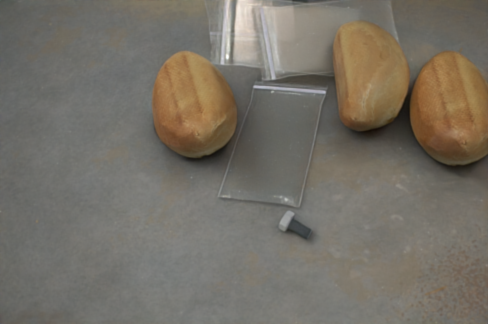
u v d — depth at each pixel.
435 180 0.741
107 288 0.703
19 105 0.905
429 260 0.678
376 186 0.746
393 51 0.750
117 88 0.901
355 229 0.714
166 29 0.969
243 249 0.715
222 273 0.699
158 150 0.820
